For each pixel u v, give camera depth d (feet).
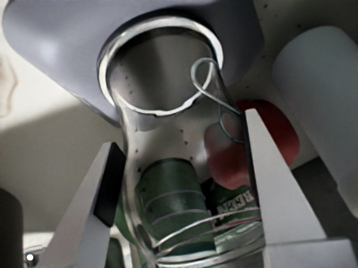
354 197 0.565
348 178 0.572
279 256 0.216
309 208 0.240
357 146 0.563
